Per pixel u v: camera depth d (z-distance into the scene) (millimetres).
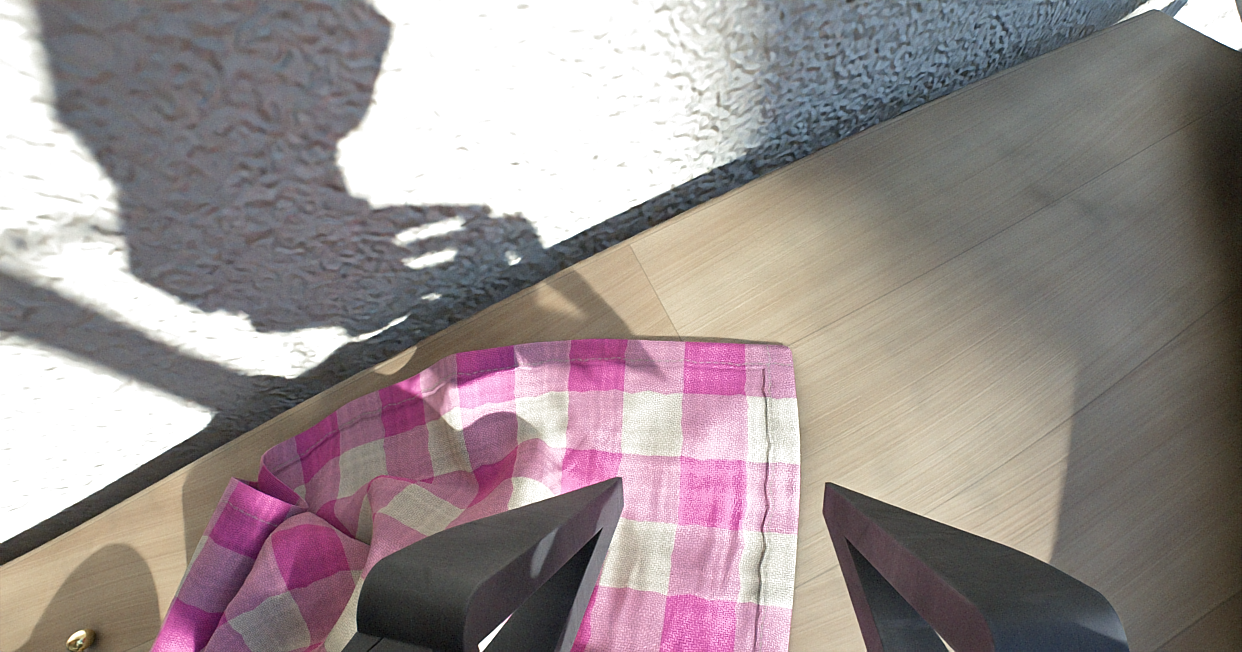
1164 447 147
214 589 148
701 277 215
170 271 164
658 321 209
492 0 144
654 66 191
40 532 248
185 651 139
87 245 138
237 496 163
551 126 195
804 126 259
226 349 209
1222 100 206
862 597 99
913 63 249
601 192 238
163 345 189
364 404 214
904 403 175
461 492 180
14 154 108
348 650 63
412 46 145
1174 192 189
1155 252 179
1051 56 239
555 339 214
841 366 186
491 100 174
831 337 192
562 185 224
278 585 150
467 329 225
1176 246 178
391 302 237
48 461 205
